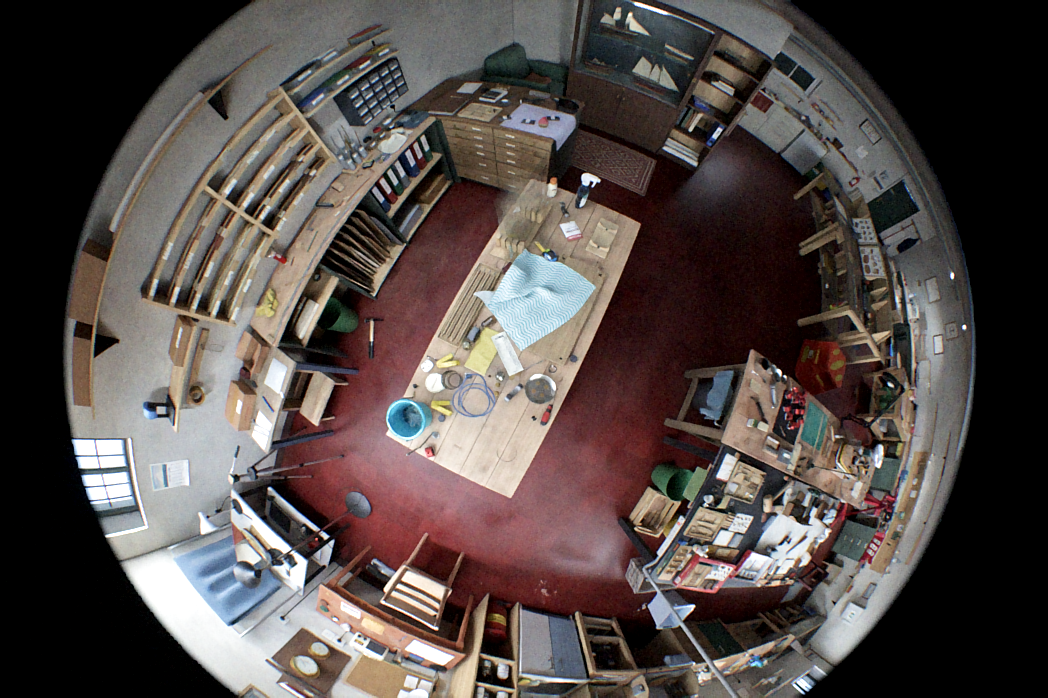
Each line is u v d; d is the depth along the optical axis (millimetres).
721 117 1435
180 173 323
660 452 1890
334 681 448
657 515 1815
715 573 1002
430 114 1366
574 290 1168
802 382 1891
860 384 1900
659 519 1773
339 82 715
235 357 1154
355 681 539
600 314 1181
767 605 1534
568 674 918
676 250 2087
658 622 1392
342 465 1887
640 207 2139
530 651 1132
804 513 1008
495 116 1349
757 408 1147
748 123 2228
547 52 1643
